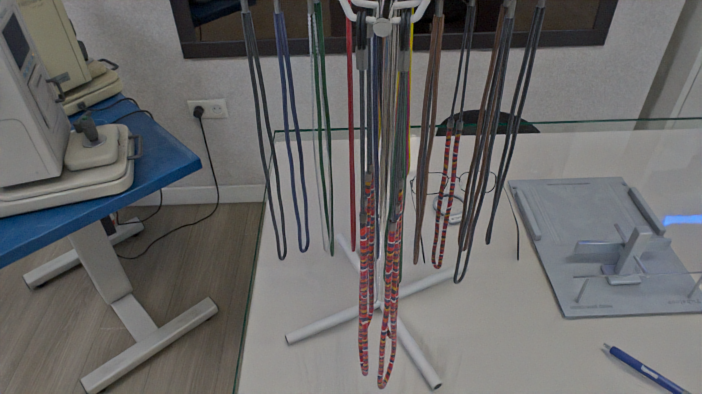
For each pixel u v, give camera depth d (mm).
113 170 1205
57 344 1735
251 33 388
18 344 1738
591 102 1989
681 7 1740
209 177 2206
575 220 711
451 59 1859
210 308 1763
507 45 370
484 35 1783
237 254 2042
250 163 2160
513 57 1857
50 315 1831
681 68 1888
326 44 1795
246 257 2028
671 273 571
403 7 272
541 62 1872
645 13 1753
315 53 418
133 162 1299
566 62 1874
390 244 347
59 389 1604
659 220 690
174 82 1900
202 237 2122
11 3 1073
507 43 369
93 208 1193
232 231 2145
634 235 584
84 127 1205
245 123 2026
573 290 617
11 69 998
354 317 595
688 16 1837
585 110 2014
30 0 1304
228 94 1938
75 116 1524
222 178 2211
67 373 1648
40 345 1733
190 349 1708
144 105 1962
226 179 2215
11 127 1052
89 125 1206
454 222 714
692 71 1839
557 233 693
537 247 674
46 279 1921
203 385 1605
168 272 1977
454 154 465
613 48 1839
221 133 2056
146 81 1894
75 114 1533
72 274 1982
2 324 1804
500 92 396
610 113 2025
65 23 1397
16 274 1989
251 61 404
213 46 1792
